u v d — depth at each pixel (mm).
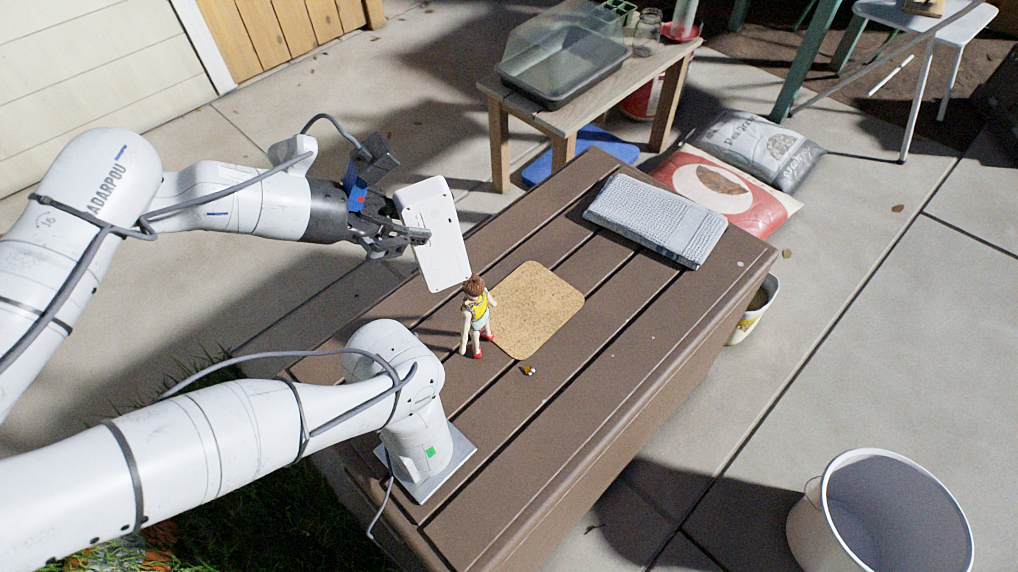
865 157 2086
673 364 957
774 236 1854
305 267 1832
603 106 1575
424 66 2569
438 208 672
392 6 2941
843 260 1782
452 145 2204
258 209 528
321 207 569
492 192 2028
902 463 1129
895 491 1185
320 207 568
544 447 863
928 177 2008
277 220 543
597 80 1617
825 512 1066
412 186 669
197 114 2387
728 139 2048
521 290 1051
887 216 1895
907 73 2417
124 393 1563
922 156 2079
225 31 2301
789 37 2629
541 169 2046
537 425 886
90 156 423
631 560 1260
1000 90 2115
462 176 2088
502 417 896
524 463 849
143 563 1258
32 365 387
